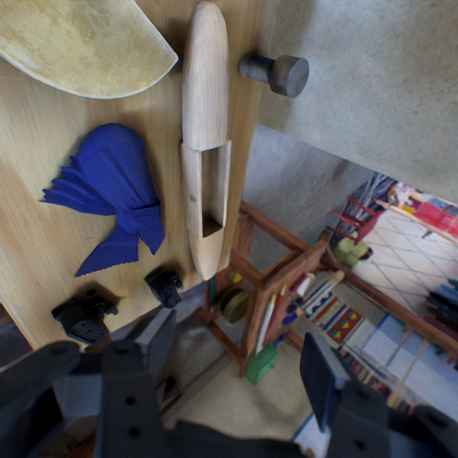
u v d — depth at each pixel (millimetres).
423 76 318
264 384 2554
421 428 73
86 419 1582
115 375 75
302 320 3079
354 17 344
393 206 3469
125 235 266
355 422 63
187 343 1973
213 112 225
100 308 294
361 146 407
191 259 383
